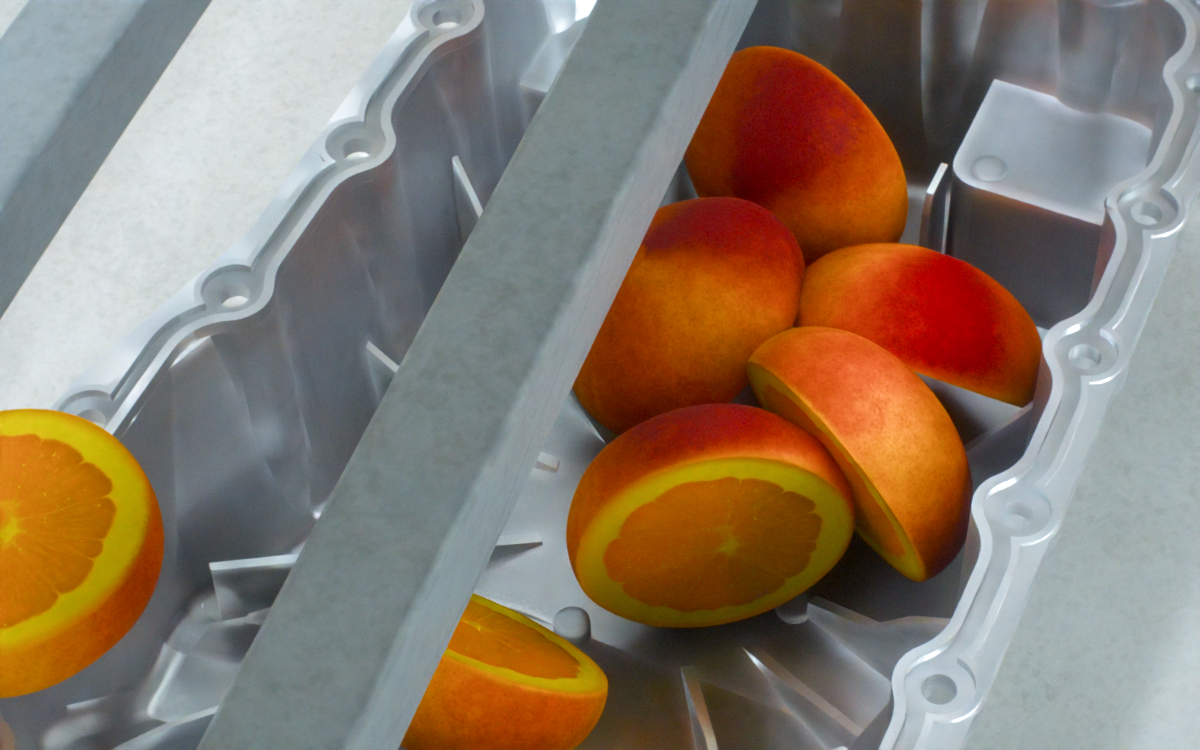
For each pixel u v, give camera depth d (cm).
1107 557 75.7
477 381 57.9
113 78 65.9
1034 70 79.3
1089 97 78.7
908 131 83.1
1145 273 68.7
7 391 81.0
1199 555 75.6
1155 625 74.1
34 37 65.6
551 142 62.5
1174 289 82.1
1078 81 78.3
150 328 68.7
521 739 64.1
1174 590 74.8
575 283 59.7
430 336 58.8
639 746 70.3
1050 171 77.7
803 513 69.7
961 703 60.7
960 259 80.0
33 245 64.0
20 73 64.8
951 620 61.9
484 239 60.6
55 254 84.6
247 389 70.8
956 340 71.5
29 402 80.7
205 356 69.1
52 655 58.3
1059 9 77.3
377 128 73.3
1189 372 79.9
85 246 84.8
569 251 60.3
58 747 65.9
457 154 78.2
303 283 71.4
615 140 62.5
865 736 65.2
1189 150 71.4
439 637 56.1
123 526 60.1
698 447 67.4
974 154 78.2
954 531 69.0
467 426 57.1
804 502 69.3
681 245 73.8
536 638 68.6
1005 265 79.3
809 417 68.9
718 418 68.1
